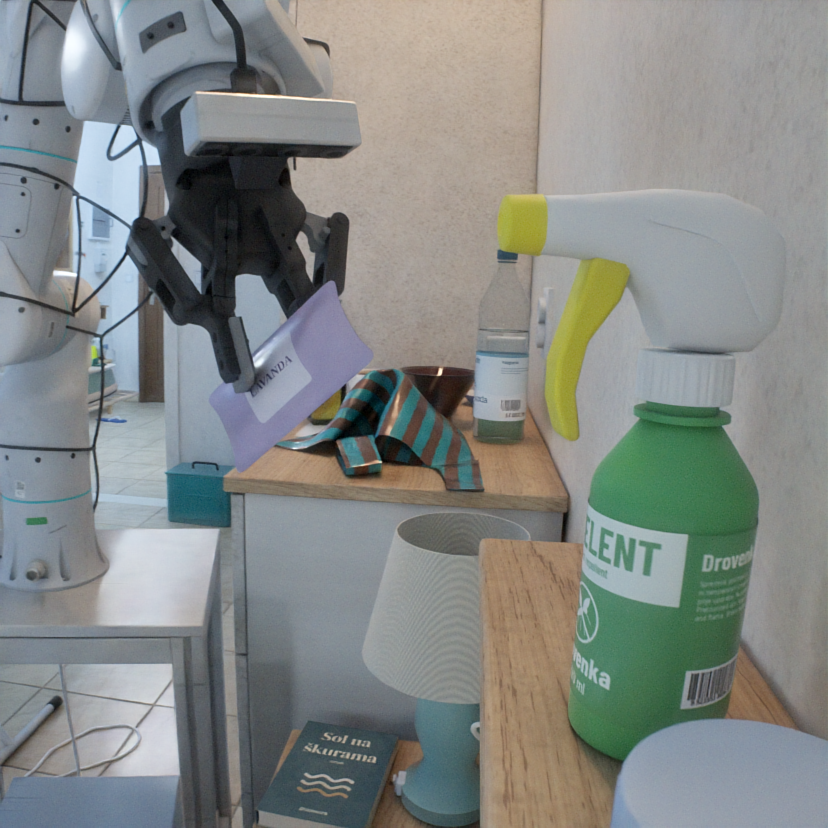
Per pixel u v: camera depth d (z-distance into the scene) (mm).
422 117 1662
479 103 1645
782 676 282
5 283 805
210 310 386
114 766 1569
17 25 751
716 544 215
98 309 990
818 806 137
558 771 230
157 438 5035
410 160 1681
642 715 226
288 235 414
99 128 5867
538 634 329
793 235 296
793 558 283
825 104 264
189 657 873
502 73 1628
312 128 364
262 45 410
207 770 894
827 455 260
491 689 281
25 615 850
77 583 944
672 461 221
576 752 240
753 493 223
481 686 292
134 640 852
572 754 239
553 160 1305
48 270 849
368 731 939
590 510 242
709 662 222
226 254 390
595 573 237
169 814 1105
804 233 285
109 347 6265
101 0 475
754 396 336
